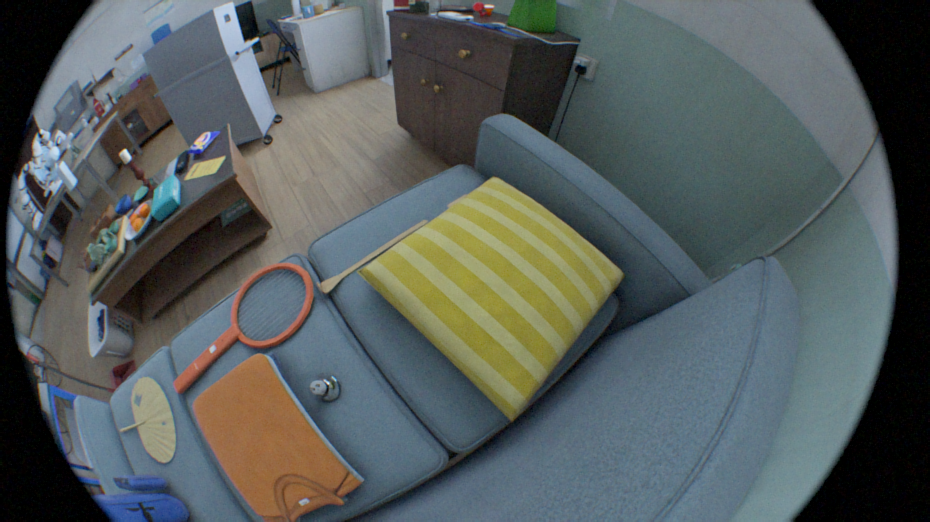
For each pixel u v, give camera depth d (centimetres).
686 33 38.6
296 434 35.1
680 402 18.8
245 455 30.7
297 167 136.9
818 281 16.2
